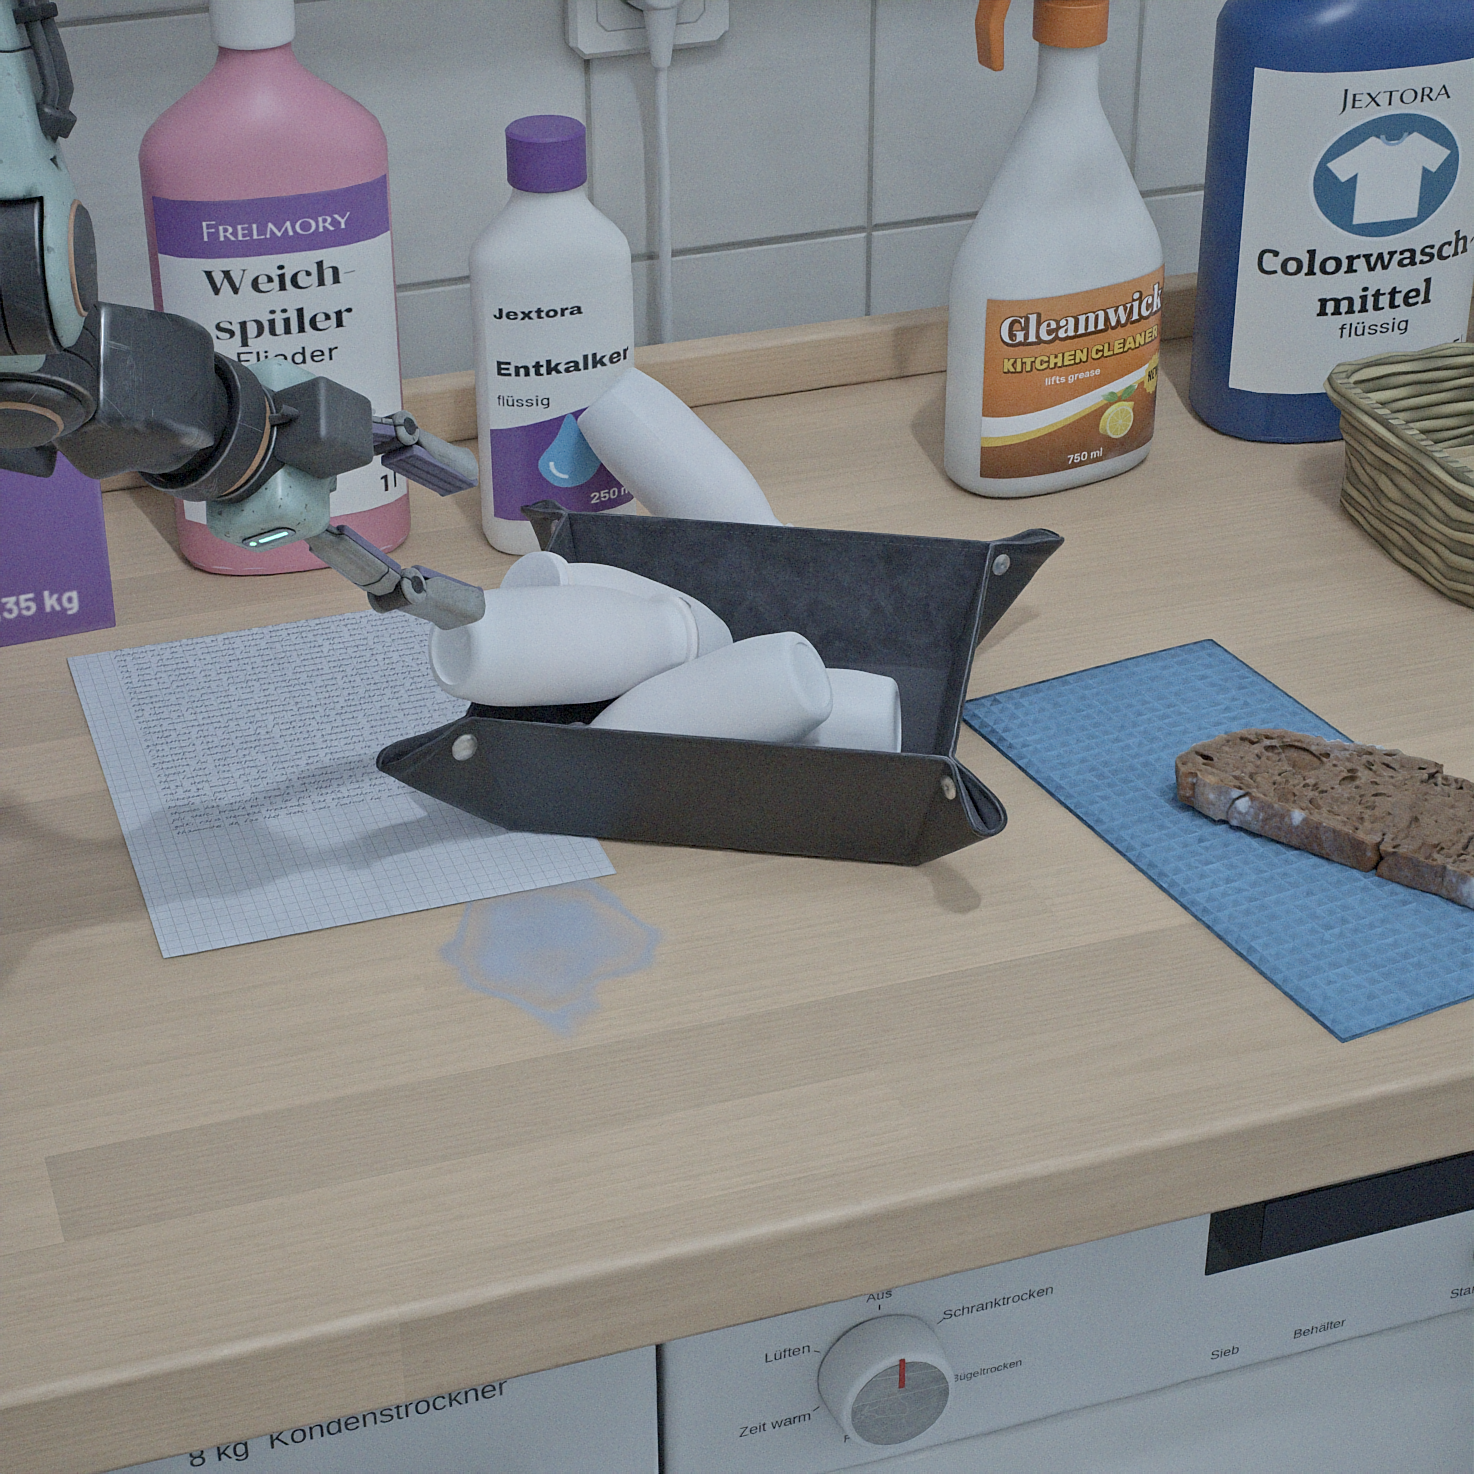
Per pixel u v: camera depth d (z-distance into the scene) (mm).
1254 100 1350
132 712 1206
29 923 1073
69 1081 990
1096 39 1292
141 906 1082
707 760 1082
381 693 1218
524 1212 930
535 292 1265
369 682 1227
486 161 1457
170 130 1221
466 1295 897
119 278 1424
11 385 823
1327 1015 1016
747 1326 1020
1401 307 1405
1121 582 1305
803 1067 996
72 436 867
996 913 1077
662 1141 961
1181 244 1613
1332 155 1356
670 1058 1001
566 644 1078
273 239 1236
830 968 1047
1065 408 1360
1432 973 1037
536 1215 929
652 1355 1012
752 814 1096
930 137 1532
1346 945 1053
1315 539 1341
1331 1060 998
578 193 1262
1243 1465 1149
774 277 1540
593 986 1037
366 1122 970
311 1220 927
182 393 874
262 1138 963
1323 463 1412
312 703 1211
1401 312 1406
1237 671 1230
